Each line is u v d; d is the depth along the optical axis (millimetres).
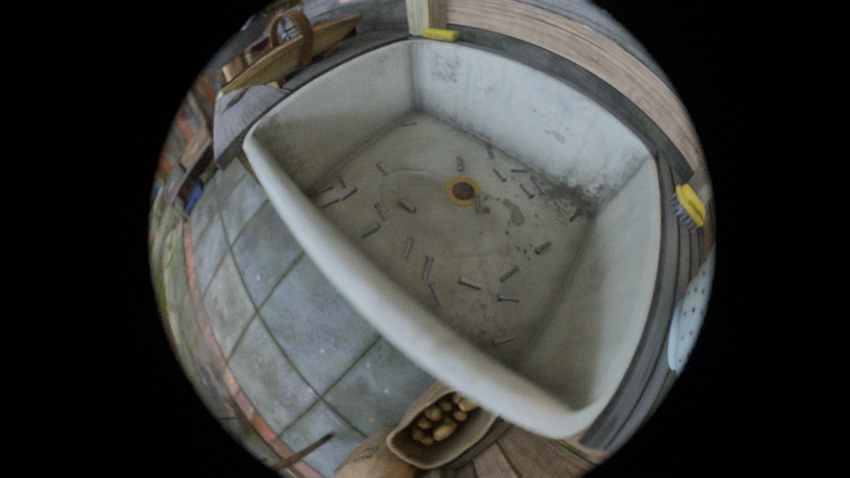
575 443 202
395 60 388
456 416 561
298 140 349
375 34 444
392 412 750
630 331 117
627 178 286
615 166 298
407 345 130
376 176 467
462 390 118
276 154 324
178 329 739
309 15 501
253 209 1229
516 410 103
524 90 331
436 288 366
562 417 94
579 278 315
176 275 990
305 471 462
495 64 321
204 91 832
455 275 374
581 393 118
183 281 971
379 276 151
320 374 817
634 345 107
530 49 335
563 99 288
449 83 432
